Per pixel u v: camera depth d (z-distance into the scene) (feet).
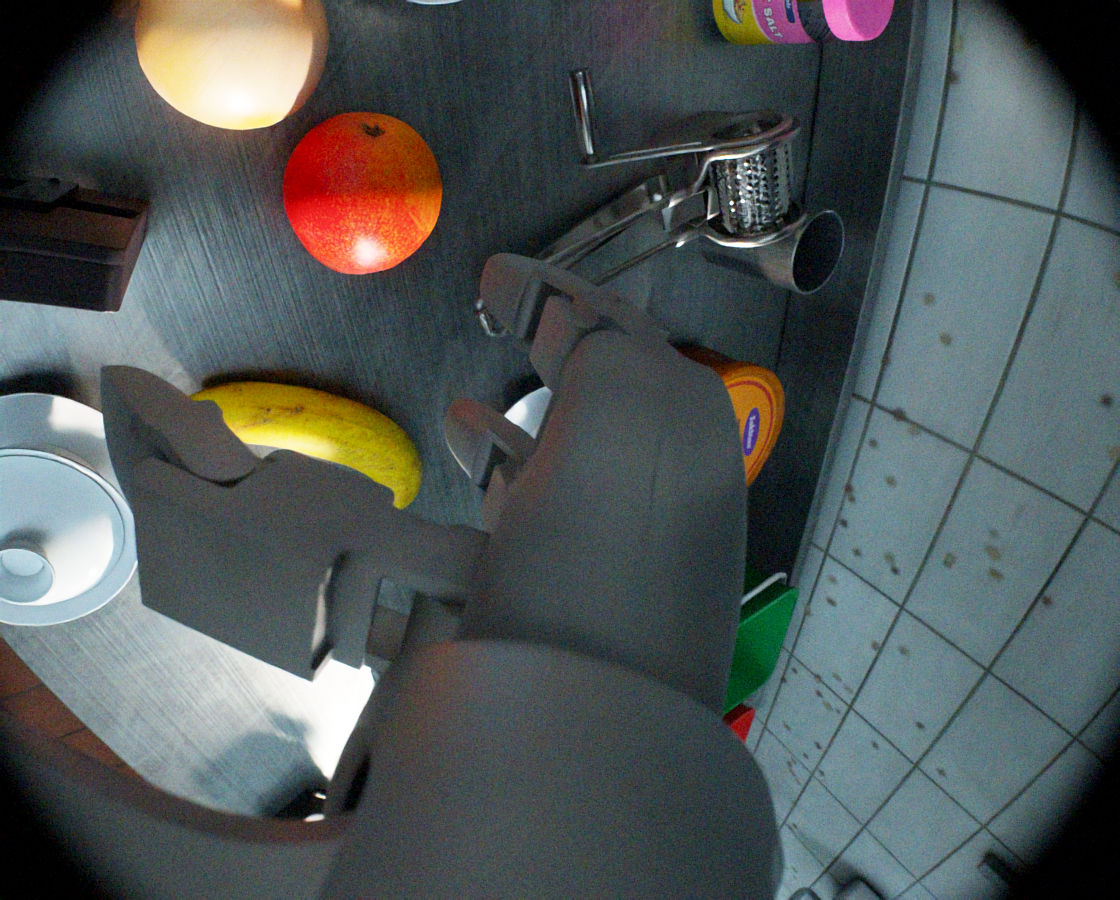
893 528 1.750
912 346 1.489
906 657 1.863
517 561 0.229
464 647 0.178
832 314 1.607
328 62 0.829
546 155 1.102
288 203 0.786
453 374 1.235
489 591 0.225
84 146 0.707
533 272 0.547
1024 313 1.199
